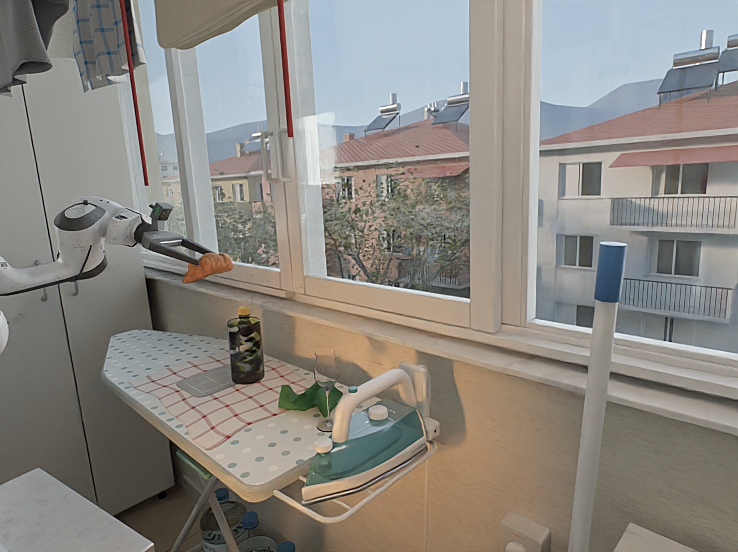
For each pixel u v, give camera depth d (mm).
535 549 819
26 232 1576
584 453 529
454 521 999
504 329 869
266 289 1347
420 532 1079
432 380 974
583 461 531
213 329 1642
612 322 488
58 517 756
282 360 1364
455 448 962
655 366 681
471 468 942
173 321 1880
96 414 1792
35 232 1594
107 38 1194
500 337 837
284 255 1263
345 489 708
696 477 661
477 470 932
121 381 1147
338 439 719
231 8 768
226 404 997
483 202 818
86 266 1141
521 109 776
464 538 988
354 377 1149
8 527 738
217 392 1058
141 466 1937
